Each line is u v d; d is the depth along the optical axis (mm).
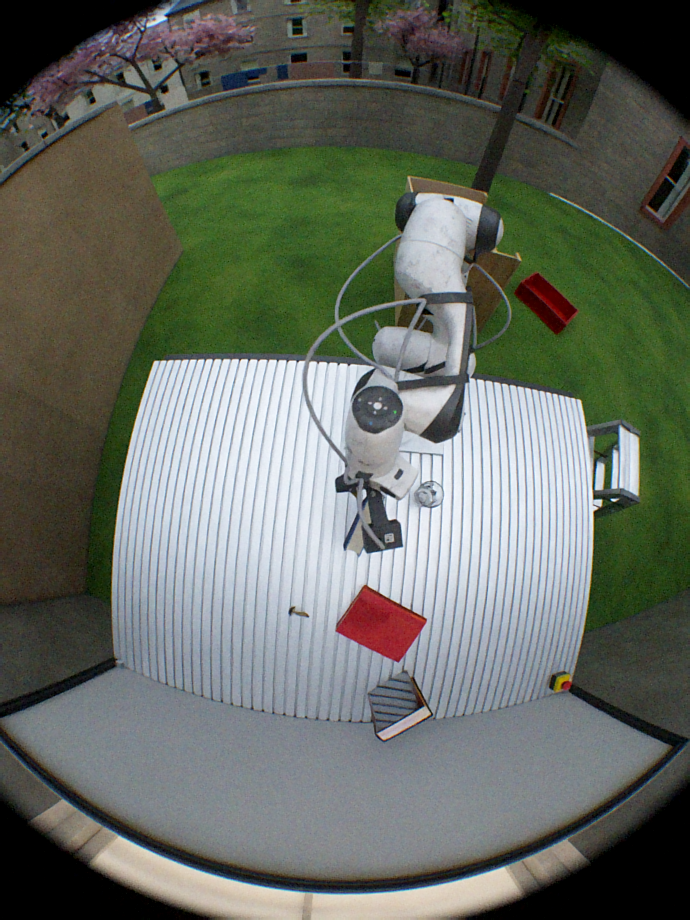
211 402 1040
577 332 2154
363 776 452
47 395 1248
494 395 1041
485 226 381
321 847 190
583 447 983
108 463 1843
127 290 1803
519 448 978
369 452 416
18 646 571
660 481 1763
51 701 356
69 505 1501
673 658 577
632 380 2039
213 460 972
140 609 842
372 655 807
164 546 895
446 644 810
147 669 767
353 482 481
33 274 868
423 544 899
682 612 1018
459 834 188
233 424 1005
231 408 1020
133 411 1946
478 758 468
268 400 1026
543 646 788
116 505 1763
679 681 376
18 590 928
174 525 914
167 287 2279
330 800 354
